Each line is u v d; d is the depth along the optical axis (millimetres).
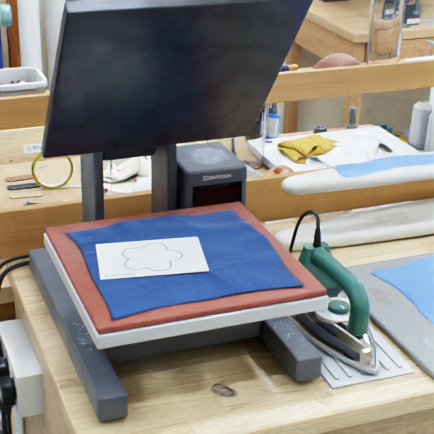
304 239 1797
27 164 2329
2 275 1706
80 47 1243
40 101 1705
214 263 1419
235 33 1306
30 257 1675
